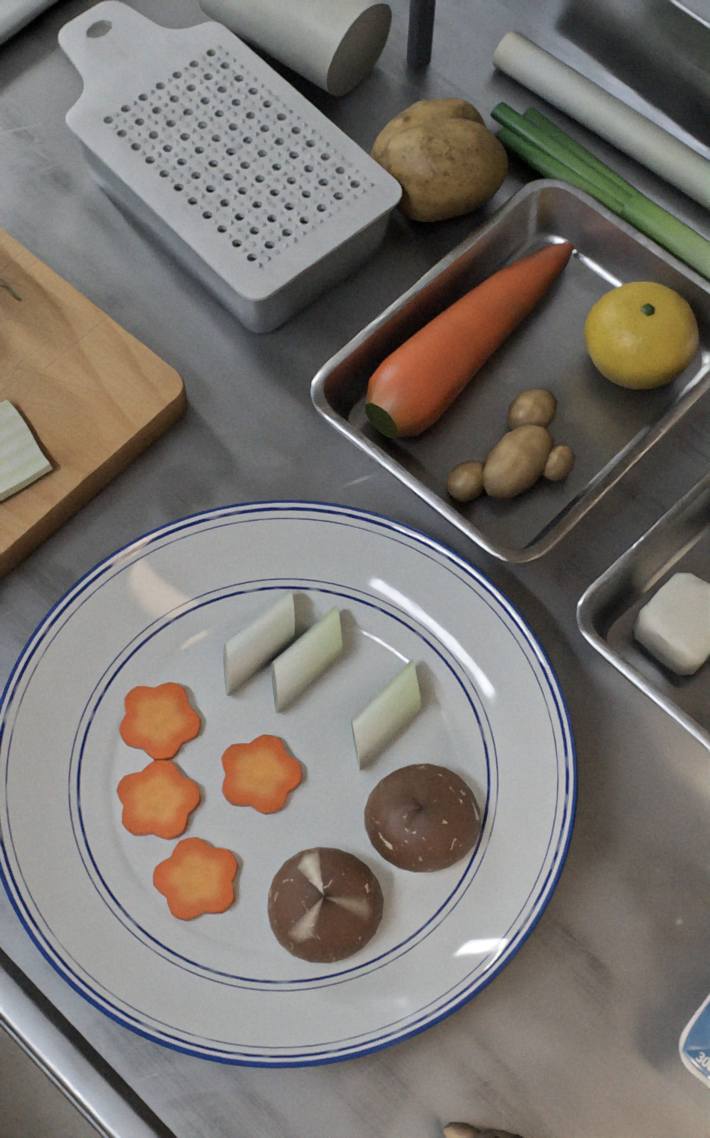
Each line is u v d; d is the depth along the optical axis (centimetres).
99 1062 73.2
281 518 81.7
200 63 91.7
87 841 76.2
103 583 80.0
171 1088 72.9
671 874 77.6
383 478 86.5
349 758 78.7
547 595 83.7
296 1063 69.9
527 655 78.7
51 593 83.3
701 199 93.5
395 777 76.1
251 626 79.6
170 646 80.8
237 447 87.1
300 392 88.7
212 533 81.4
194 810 77.3
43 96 97.2
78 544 84.5
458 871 76.0
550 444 85.3
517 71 96.9
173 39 92.5
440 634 80.7
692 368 89.7
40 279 88.6
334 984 73.4
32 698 77.6
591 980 75.3
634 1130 72.5
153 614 80.9
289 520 81.7
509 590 83.8
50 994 74.6
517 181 95.1
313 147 89.3
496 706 79.0
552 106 97.6
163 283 91.6
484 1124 72.5
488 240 89.9
